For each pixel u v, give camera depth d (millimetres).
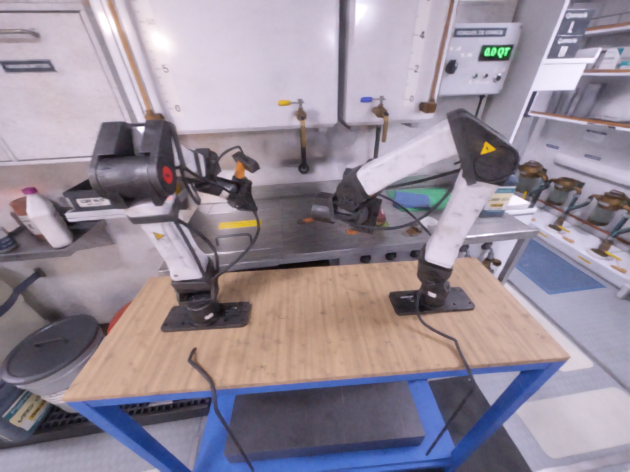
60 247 983
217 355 513
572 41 872
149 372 487
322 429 902
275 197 1189
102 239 1149
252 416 942
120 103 725
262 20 613
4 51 631
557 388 1224
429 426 983
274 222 987
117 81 708
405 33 668
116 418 536
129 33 594
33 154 768
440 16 657
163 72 643
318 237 902
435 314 586
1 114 702
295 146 1084
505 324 558
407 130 1112
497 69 917
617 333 1467
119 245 1237
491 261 1016
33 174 1005
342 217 535
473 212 441
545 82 910
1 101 686
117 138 356
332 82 708
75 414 1117
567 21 839
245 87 687
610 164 2000
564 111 2150
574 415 1127
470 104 1086
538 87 916
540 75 894
